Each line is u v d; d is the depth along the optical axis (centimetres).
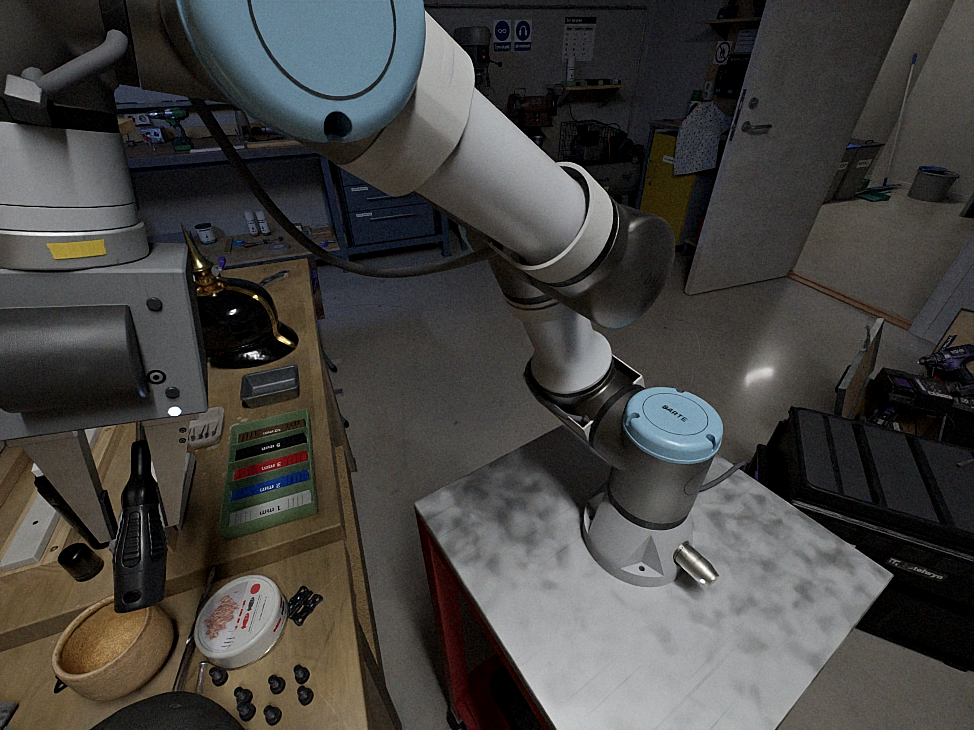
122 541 26.9
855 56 232.9
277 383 81.3
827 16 215.3
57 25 16.5
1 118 16.4
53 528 54.7
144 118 291.7
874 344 174.2
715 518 55.5
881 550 106.4
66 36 16.8
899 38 431.8
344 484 151.5
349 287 313.2
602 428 45.2
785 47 217.1
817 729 108.1
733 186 254.6
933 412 158.9
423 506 57.6
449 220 409.4
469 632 127.2
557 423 197.1
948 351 176.3
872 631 123.0
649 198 366.5
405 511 160.8
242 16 10.3
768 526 54.5
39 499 57.2
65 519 51.0
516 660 43.0
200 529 57.0
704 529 54.3
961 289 229.1
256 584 48.0
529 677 41.8
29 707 41.7
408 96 13.4
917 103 473.6
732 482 60.1
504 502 58.0
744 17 301.4
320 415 74.4
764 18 208.7
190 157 256.8
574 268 23.8
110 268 20.0
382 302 293.9
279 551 55.9
